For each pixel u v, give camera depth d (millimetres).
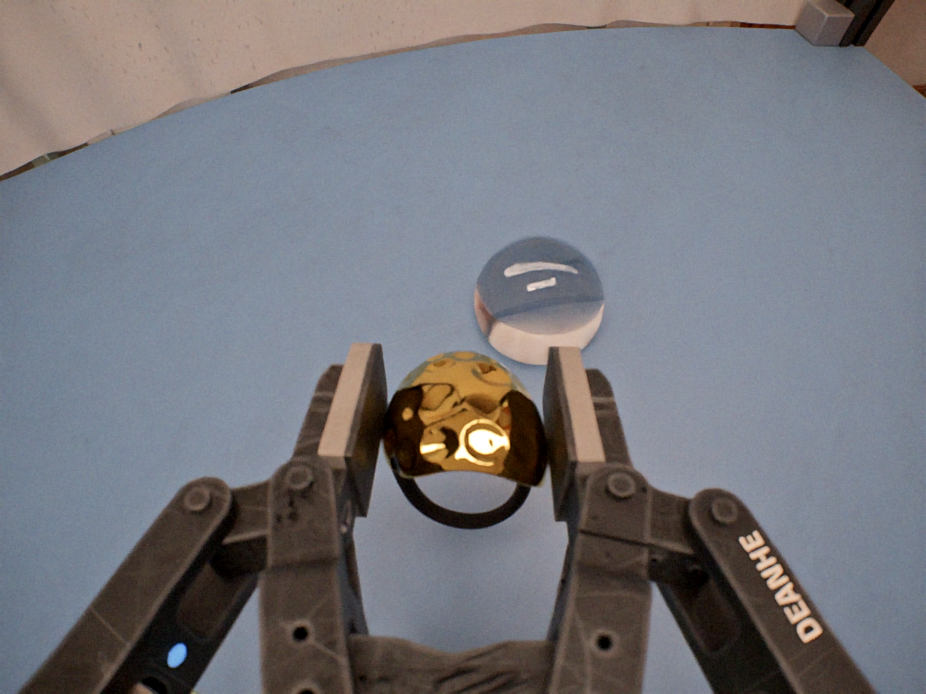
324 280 293
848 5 398
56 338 287
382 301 283
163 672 68
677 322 268
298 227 314
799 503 218
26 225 346
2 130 357
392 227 309
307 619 62
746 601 67
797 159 329
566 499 100
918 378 243
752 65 392
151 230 325
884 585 194
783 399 244
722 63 391
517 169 328
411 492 139
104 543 224
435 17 394
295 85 394
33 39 304
